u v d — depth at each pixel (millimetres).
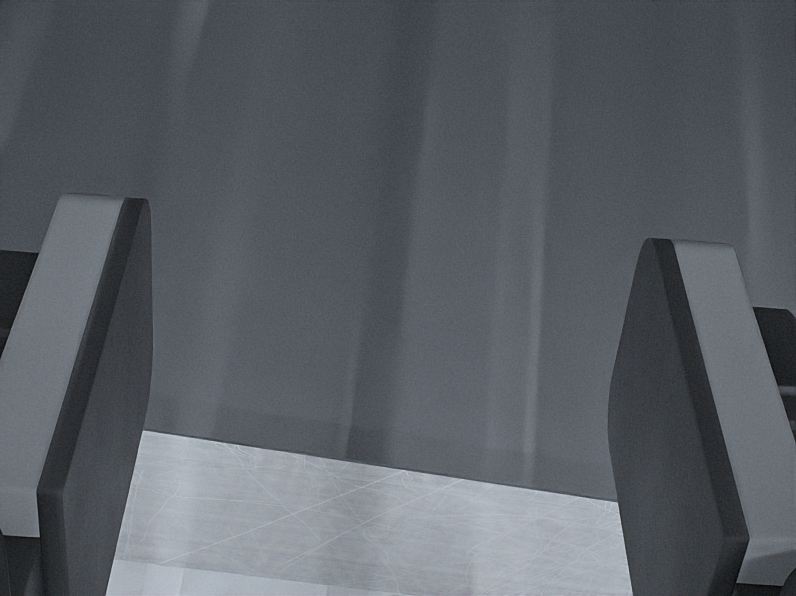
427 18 190
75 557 97
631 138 205
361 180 217
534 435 272
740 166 208
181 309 249
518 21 189
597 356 250
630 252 226
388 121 206
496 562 357
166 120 210
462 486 327
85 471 98
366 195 220
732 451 99
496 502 332
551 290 235
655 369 115
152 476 336
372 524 346
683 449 104
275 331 252
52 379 98
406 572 366
